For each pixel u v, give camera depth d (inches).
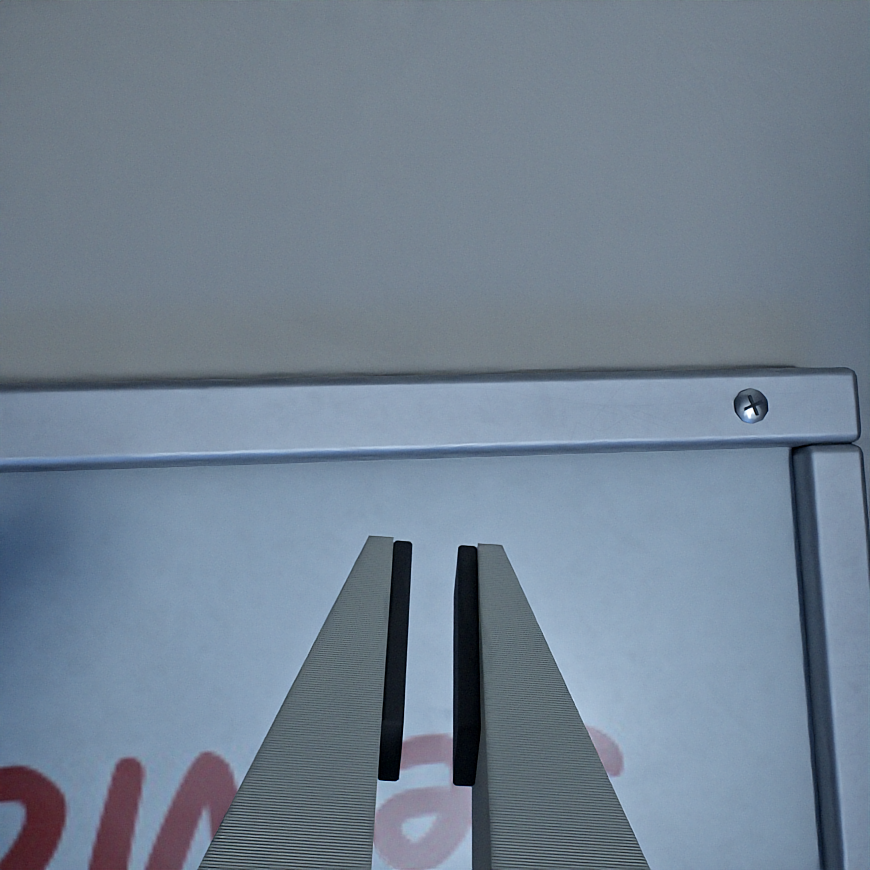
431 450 10.86
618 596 11.28
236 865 4.68
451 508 11.06
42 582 10.36
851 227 12.59
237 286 11.37
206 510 10.66
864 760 11.36
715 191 12.34
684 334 12.15
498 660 5.91
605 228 12.09
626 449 11.25
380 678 5.72
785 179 12.50
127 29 11.38
